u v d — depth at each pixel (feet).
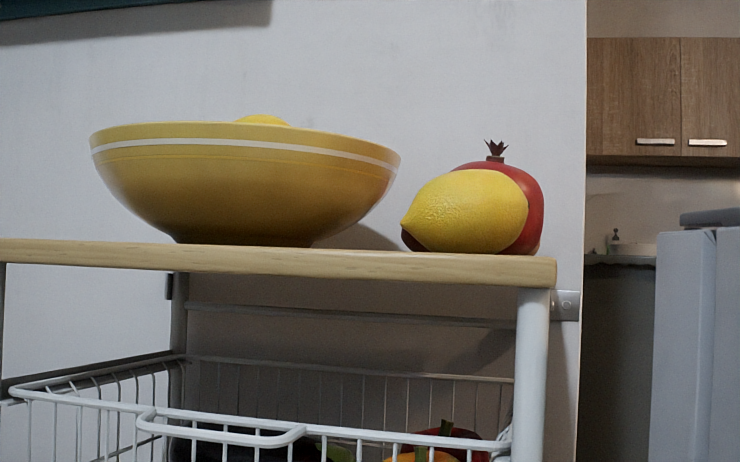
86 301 2.792
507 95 2.432
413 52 2.522
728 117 10.145
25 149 2.910
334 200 1.761
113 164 1.703
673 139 10.235
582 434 4.538
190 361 2.665
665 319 1.213
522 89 2.421
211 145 1.581
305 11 2.633
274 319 2.592
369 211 1.972
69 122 2.862
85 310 2.791
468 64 2.472
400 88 2.526
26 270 2.874
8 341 2.878
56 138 2.873
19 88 2.939
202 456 2.136
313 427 1.455
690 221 1.173
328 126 2.584
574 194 2.360
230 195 1.650
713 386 1.076
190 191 1.648
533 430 1.309
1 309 1.651
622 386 4.435
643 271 4.411
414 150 2.501
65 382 1.873
